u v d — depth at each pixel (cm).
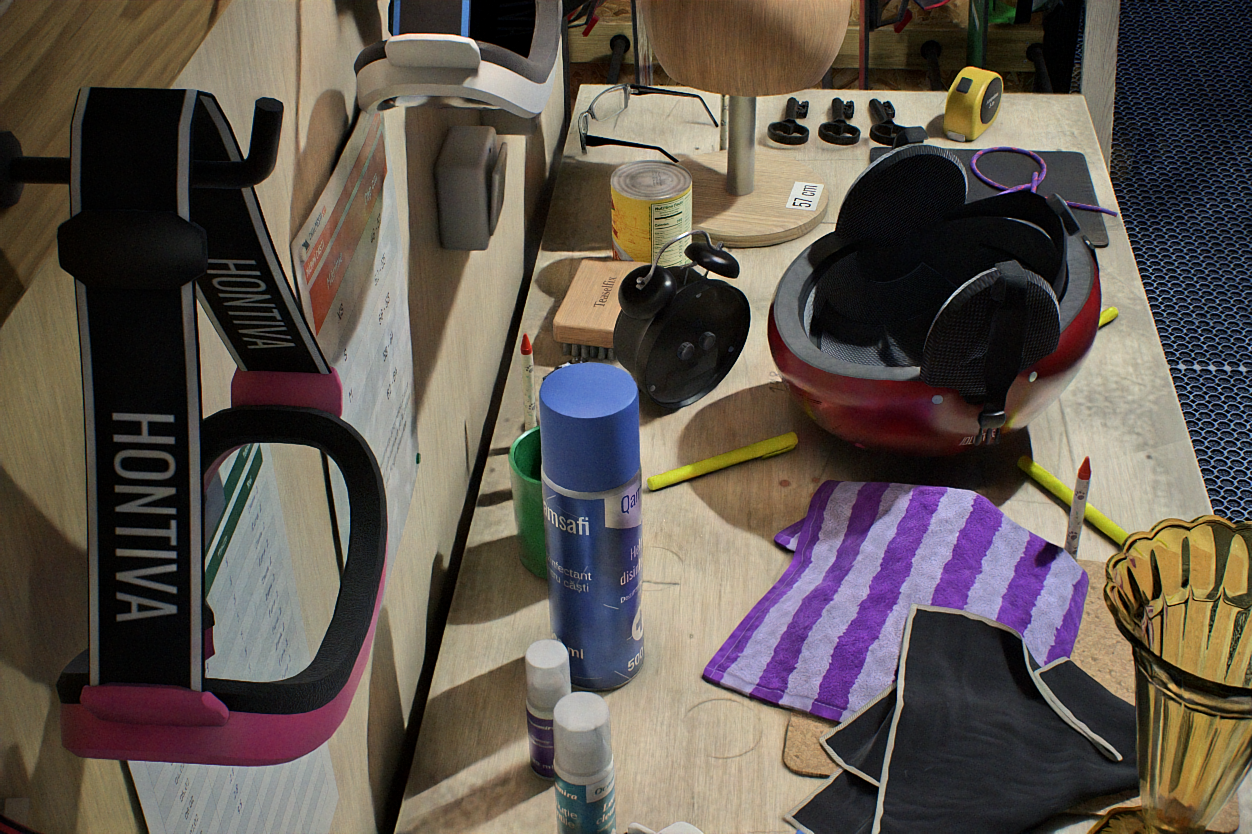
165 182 45.4
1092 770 108.0
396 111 107.3
